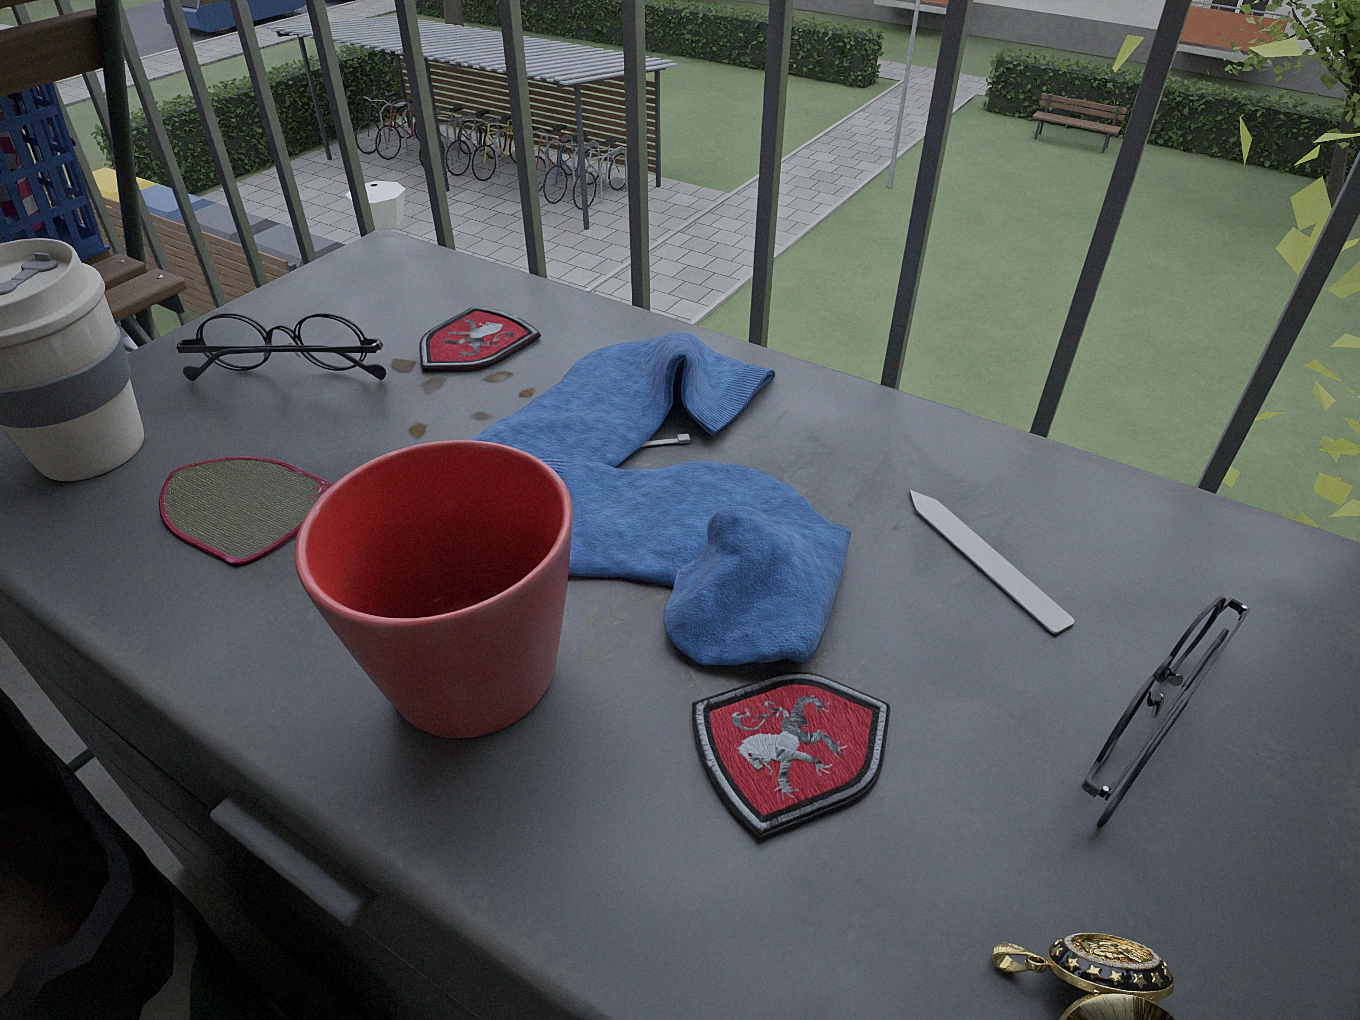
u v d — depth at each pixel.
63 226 0.883
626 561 0.455
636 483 0.501
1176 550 0.472
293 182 0.921
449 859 0.340
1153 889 0.331
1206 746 0.379
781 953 0.314
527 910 0.325
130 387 0.518
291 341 0.631
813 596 0.418
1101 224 0.513
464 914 0.324
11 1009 0.351
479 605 0.312
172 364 0.608
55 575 0.453
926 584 0.453
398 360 0.611
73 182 0.826
